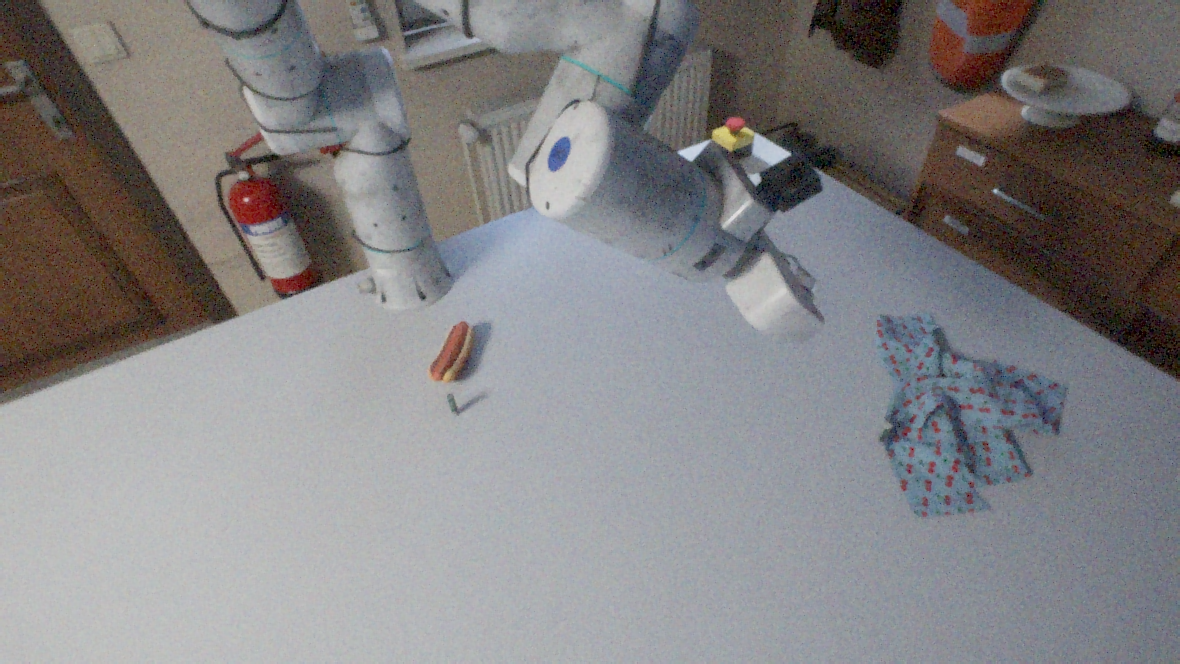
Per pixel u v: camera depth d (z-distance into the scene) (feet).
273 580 2.582
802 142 8.230
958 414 2.941
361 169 3.105
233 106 5.567
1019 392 2.948
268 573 2.604
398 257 3.489
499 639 2.374
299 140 2.904
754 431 2.976
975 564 2.480
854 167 8.107
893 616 2.359
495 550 2.624
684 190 1.677
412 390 3.265
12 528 2.814
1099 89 4.929
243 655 2.380
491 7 1.714
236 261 6.456
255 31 2.167
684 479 2.814
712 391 3.158
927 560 2.501
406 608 2.474
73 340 6.776
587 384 3.233
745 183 1.784
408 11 6.179
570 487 2.815
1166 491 2.656
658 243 1.728
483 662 2.319
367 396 3.252
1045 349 3.240
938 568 2.477
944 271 3.701
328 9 5.460
